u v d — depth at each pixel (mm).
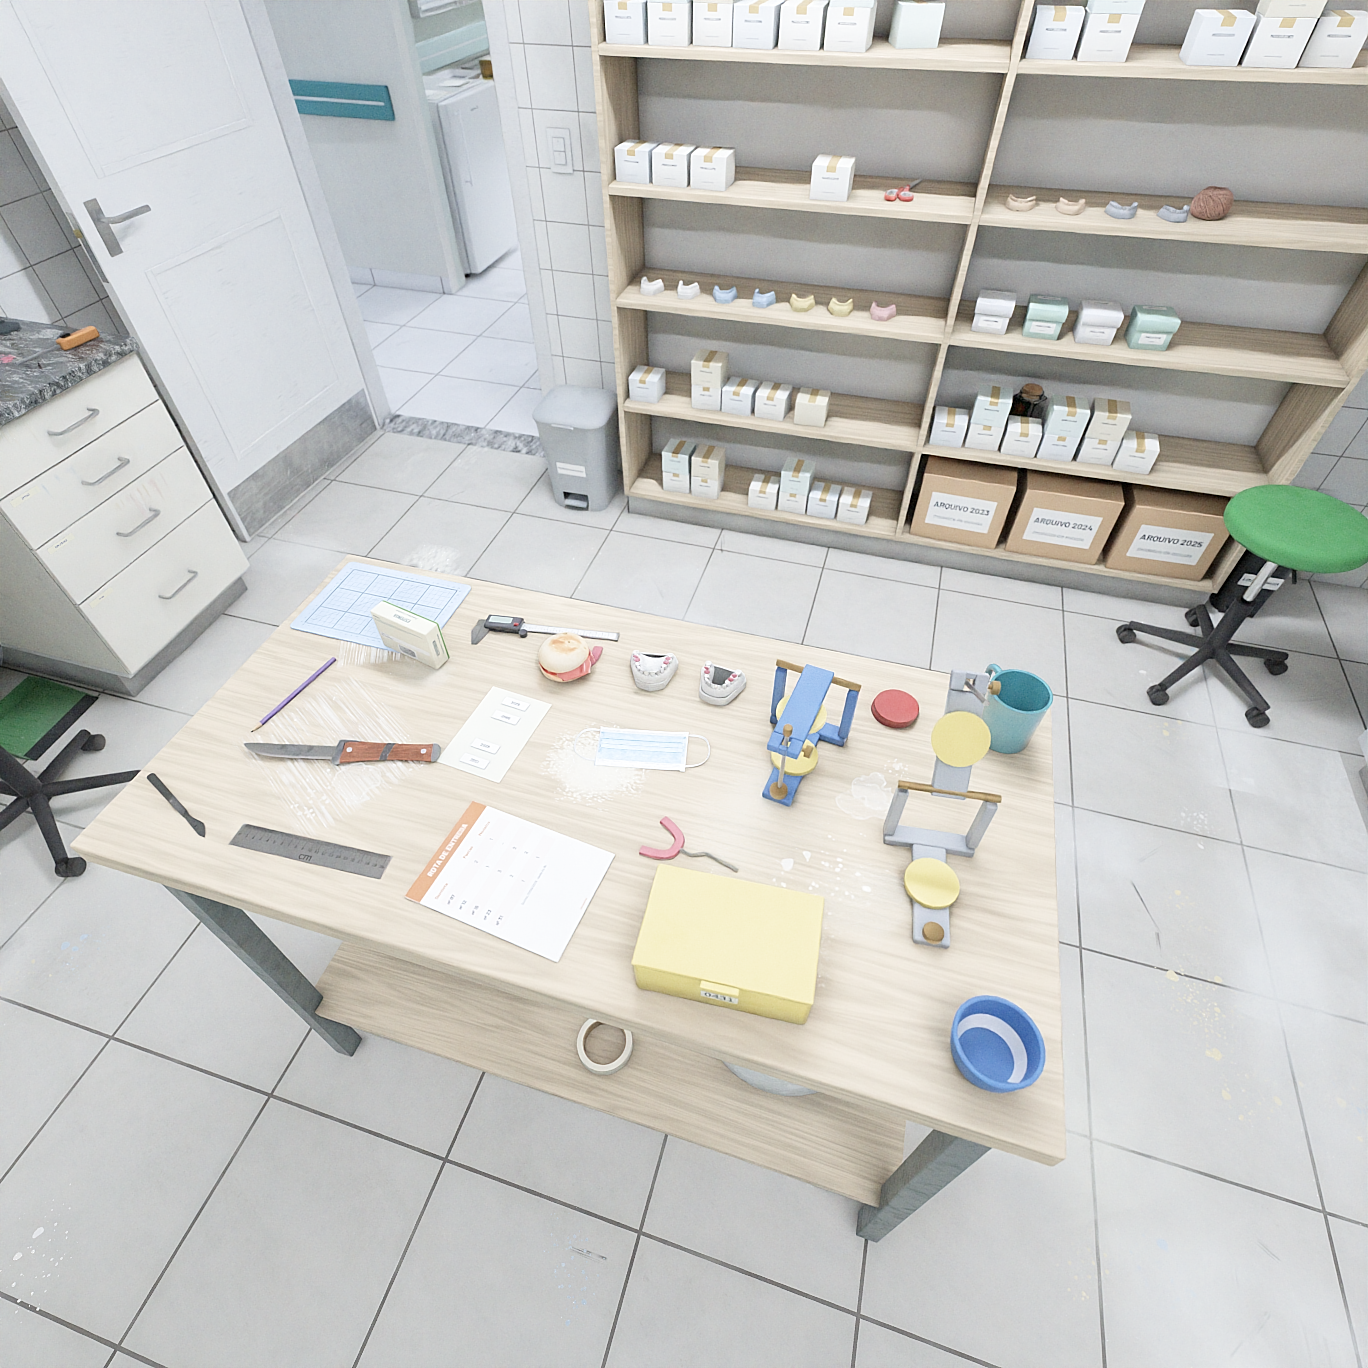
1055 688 2325
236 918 1205
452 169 4145
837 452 2799
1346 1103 1562
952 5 1881
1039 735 1089
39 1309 1363
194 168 2334
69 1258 1410
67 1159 1515
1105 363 2338
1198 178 1976
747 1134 1318
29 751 2189
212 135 2360
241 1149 1522
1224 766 2125
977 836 931
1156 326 2031
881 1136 1315
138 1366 1310
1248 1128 1532
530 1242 1416
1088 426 2263
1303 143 1877
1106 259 2152
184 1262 1403
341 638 1231
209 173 2382
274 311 2720
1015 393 2474
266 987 1736
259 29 2481
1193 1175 1479
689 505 2812
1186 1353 1309
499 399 3576
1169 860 1931
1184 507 2337
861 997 844
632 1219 1438
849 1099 802
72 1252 1416
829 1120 1332
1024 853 962
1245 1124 1537
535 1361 1307
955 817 999
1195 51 1636
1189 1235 1417
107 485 2044
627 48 1896
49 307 2357
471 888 934
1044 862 954
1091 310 2069
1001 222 1924
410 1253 1407
